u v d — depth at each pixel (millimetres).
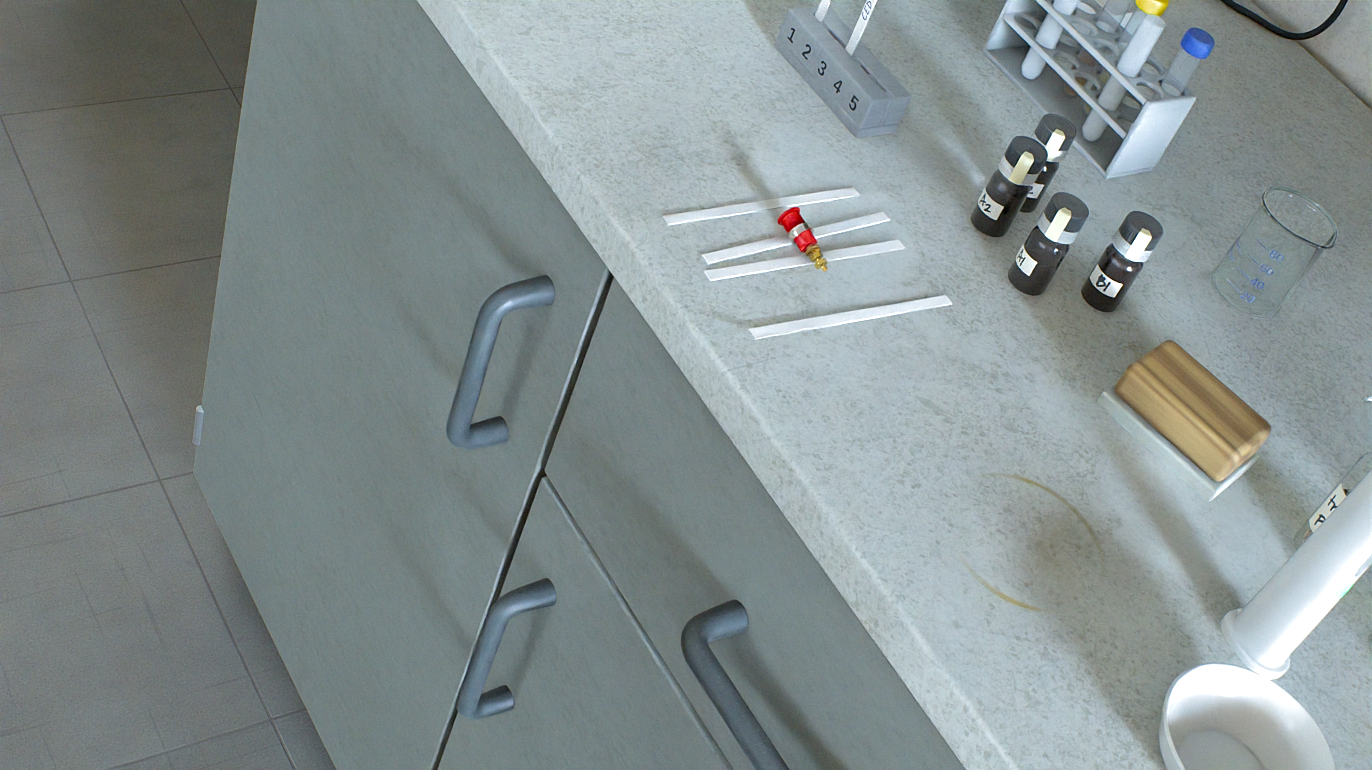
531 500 1069
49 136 2114
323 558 1401
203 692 1622
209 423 1595
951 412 865
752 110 1007
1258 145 1185
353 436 1288
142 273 1996
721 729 922
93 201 2056
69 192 2054
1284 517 890
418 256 1125
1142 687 767
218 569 1731
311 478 1386
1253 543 866
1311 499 909
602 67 990
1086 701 750
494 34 980
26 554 1667
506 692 1140
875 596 767
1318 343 1024
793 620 843
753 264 899
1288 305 1044
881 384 863
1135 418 894
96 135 2143
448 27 1004
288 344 1368
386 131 1129
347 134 1184
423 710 1283
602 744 1045
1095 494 854
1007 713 730
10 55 2202
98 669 1602
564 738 1088
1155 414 885
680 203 919
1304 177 1174
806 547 821
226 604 1703
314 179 1252
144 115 2200
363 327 1228
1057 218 922
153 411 1852
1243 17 1337
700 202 925
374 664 1352
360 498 1302
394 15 1084
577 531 1018
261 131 1326
